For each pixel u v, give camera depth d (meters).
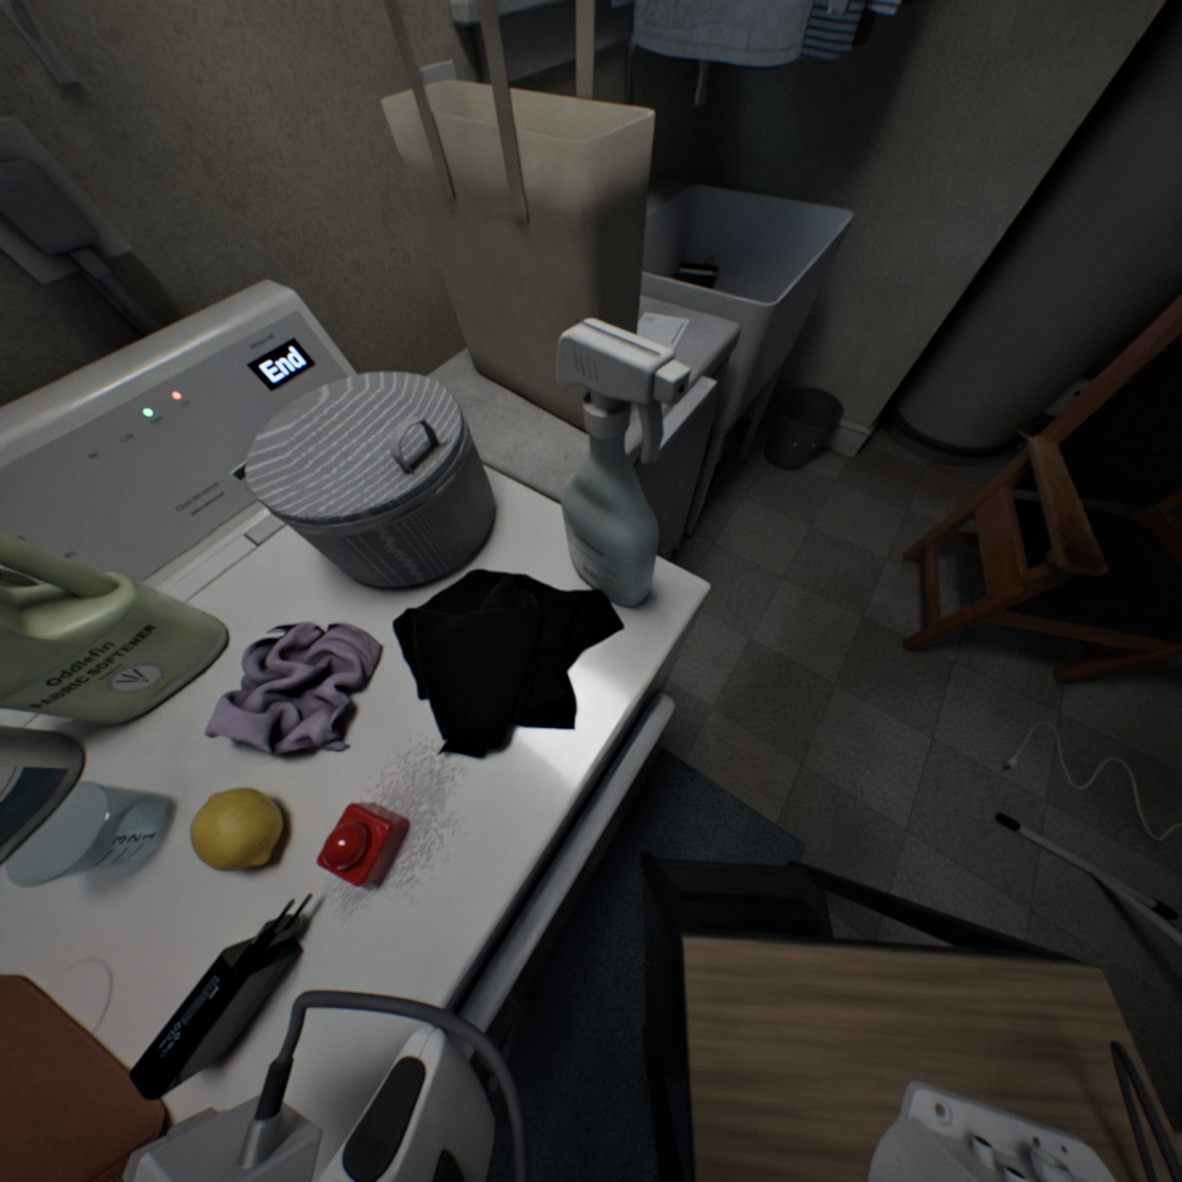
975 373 1.449
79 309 0.481
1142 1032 0.868
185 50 0.454
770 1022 0.388
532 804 0.343
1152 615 0.921
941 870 1.025
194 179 0.503
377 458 0.356
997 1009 0.384
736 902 0.826
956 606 1.383
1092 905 0.976
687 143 1.256
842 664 1.303
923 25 0.921
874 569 1.472
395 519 0.357
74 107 0.417
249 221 0.561
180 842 0.342
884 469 1.713
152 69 0.443
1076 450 0.995
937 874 1.021
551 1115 0.848
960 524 1.259
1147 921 0.957
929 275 1.215
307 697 0.392
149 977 0.299
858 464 1.735
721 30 0.678
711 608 1.427
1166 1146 0.220
